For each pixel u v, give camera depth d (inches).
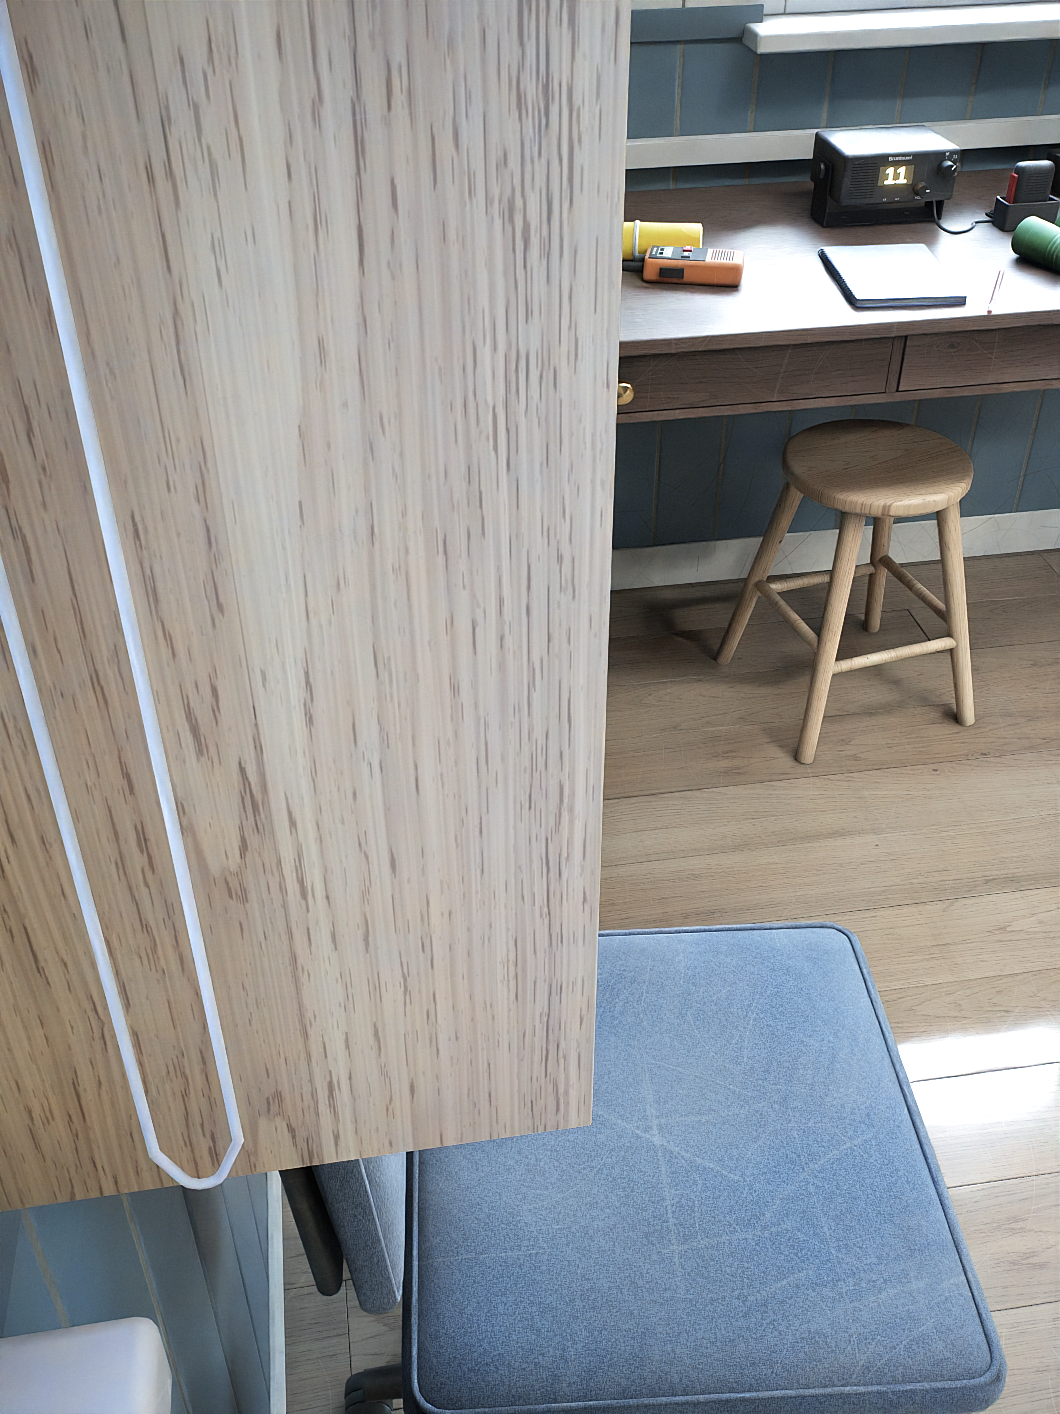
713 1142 44.62
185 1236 36.46
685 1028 48.24
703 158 87.36
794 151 88.05
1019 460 105.76
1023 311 71.34
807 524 106.04
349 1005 16.91
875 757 89.63
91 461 8.98
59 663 13.42
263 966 16.28
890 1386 38.78
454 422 12.60
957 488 81.92
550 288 12.01
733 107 86.92
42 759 10.29
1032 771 88.40
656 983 49.72
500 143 11.23
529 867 16.04
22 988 15.86
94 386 11.87
